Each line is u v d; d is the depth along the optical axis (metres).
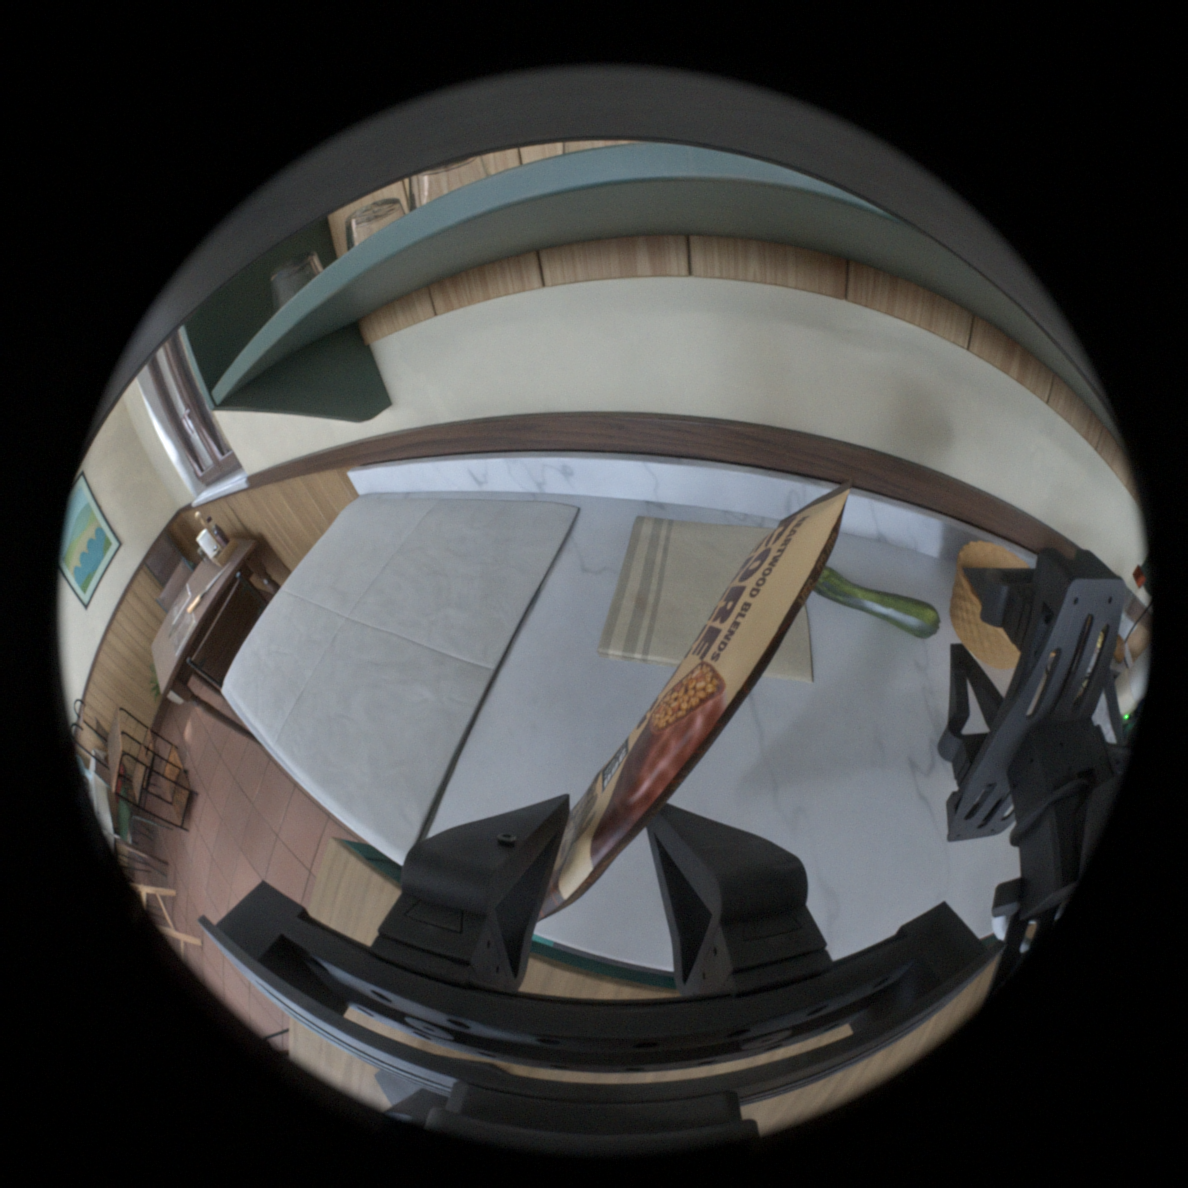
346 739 0.289
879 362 0.242
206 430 0.740
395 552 0.457
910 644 0.288
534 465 0.461
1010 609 0.076
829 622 0.320
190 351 0.110
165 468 0.934
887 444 0.311
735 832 0.077
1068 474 0.152
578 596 0.375
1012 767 0.065
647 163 0.054
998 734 0.068
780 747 0.257
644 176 0.059
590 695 0.307
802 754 0.250
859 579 0.347
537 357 0.369
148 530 1.118
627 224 0.151
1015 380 0.140
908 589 0.329
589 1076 0.098
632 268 0.248
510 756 0.280
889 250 0.078
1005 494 0.255
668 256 0.228
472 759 0.280
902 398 0.259
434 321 0.339
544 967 0.171
